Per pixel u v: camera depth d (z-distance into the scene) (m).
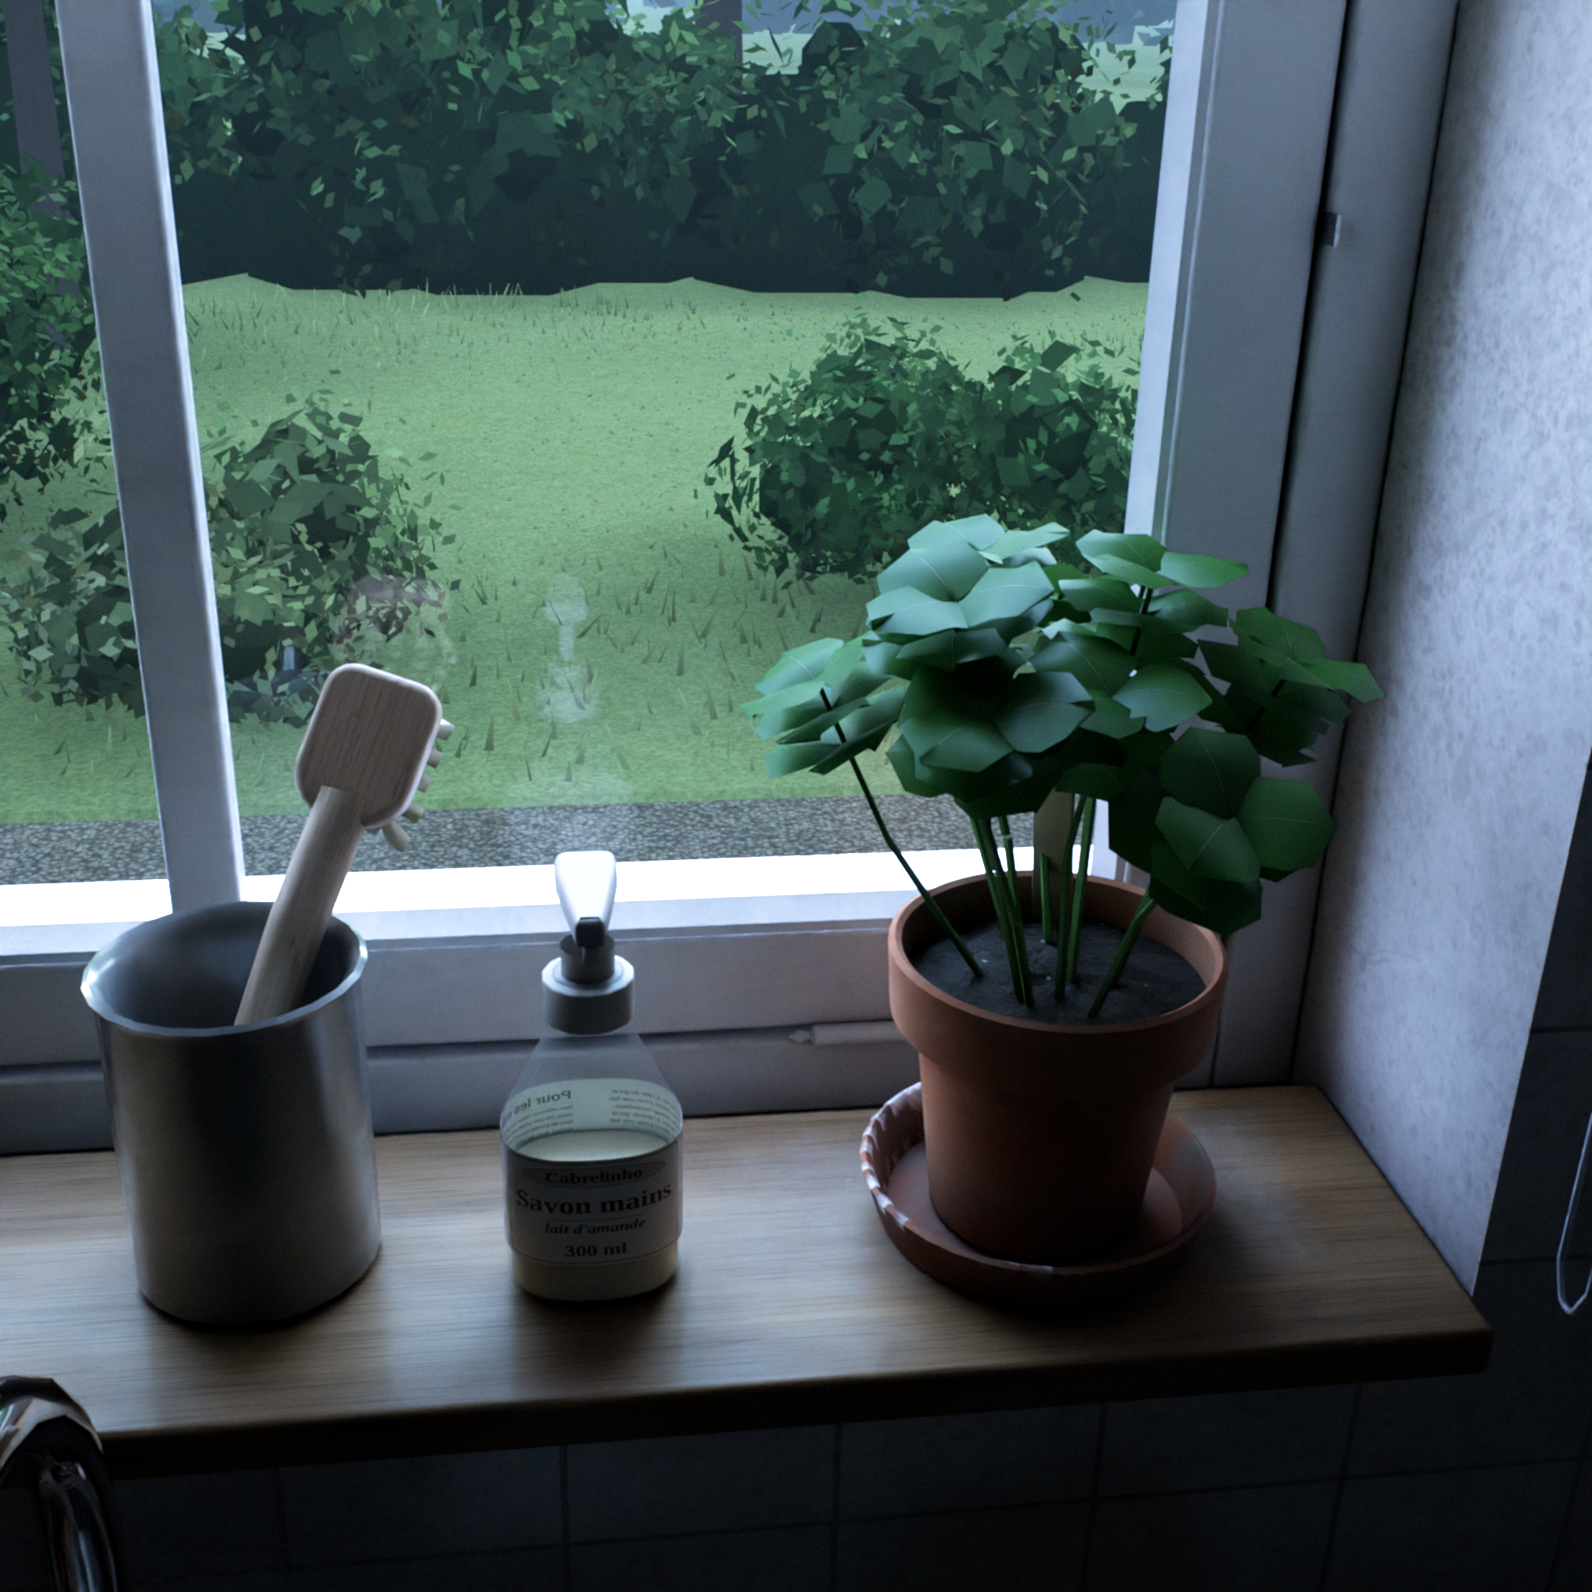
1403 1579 0.784
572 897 0.627
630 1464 0.701
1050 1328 0.697
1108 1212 0.715
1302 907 0.855
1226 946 0.864
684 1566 0.726
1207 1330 0.698
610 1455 0.698
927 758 0.572
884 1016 0.854
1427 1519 0.772
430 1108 0.836
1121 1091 0.667
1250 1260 0.737
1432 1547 0.779
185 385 0.710
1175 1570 0.764
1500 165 0.675
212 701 0.758
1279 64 0.703
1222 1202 0.772
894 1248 0.738
